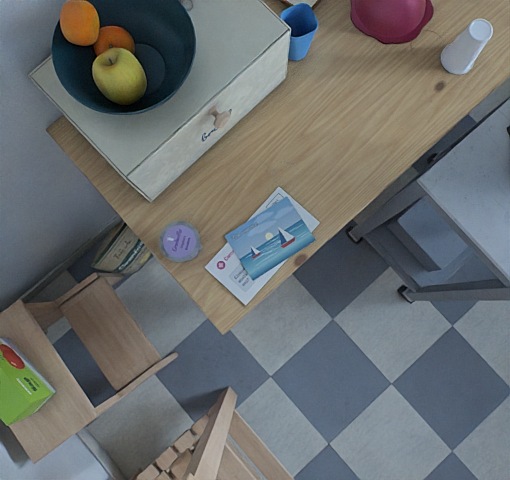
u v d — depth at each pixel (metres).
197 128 0.768
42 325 1.457
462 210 0.853
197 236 0.802
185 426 1.544
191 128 0.750
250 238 0.868
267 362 1.569
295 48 0.857
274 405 1.550
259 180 0.886
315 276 1.605
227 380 1.562
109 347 1.373
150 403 1.555
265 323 1.586
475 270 1.604
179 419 1.547
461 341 1.573
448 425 1.538
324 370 1.564
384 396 1.551
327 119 0.901
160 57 0.735
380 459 1.525
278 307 1.593
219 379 1.563
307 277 1.605
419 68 0.913
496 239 0.846
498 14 0.927
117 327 1.381
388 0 0.865
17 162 0.950
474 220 0.851
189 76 0.735
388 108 0.903
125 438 1.541
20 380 1.062
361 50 0.919
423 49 0.918
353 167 0.888
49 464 1.257
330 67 0.915
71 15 0.627
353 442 1.533
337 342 1.576
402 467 1.522
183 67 0.701
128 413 1.551
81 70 0.704
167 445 1.537
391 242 1.398
